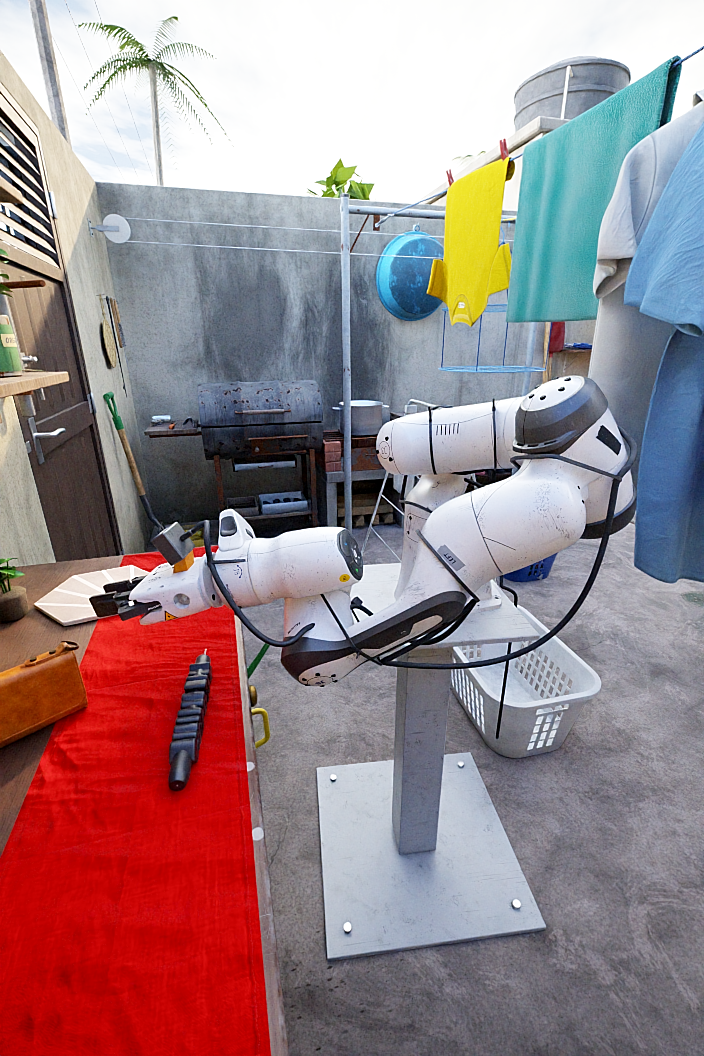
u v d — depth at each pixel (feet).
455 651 5.354
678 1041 2.998
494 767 4.940
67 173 7.093
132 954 1.253
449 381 12.331
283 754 5.116
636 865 4.007
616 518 1.931
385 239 10.733
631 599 8.137
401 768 3.749
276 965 1.234
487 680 6.193
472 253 4.941
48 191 6.096
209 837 1.550
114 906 1.361
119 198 9.219
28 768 1.812
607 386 2.669
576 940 3.508
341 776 4.803
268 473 11.919
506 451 2.344
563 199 3.661
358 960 3.403
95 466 7.131
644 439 2.438
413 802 3.848
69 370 6.285
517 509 1.723
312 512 10.527
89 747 1.900
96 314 7.966
